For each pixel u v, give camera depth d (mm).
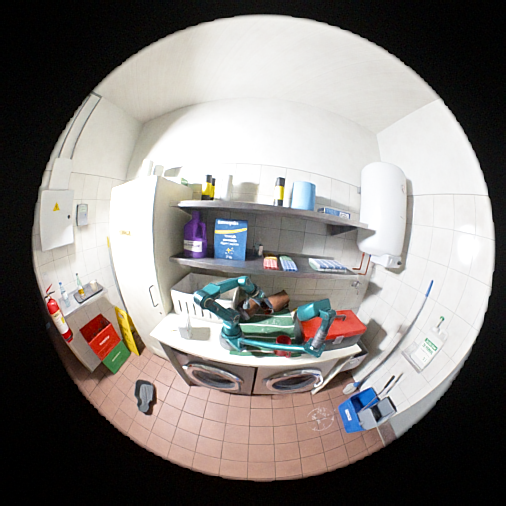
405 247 681
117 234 551
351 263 1075
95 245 582
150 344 777
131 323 834
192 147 851
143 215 535
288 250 1045
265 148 875
